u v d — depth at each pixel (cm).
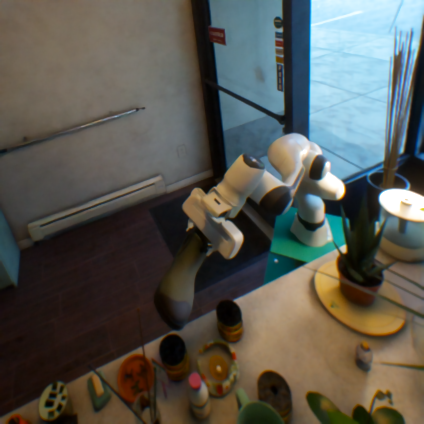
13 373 167.8
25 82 212.0
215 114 259.4
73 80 222.1
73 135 235.0
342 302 102.5
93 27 215.2
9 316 198.8
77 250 238.7
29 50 206.5
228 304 103.3
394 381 84.2
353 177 193.8
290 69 150.5
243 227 228.2
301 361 92.1
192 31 239.9
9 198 234.2
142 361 99.4
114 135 246.1
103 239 244.1
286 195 82.3
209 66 244.2
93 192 256.1
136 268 214.2
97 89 229.9
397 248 112.7
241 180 80.8
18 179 231.8
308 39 146.7
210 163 286.6
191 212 92.2
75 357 169.1
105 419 88.3
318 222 141.9
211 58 238.5
